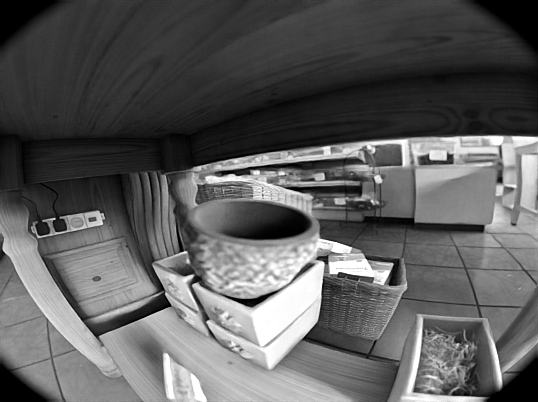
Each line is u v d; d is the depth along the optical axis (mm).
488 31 55
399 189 1494
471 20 52
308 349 310
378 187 1600
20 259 205
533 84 84
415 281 685
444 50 109
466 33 70
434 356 181
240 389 210
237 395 195
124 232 578
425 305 515
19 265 202
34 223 338
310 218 309
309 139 303
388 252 1033
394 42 117
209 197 780
